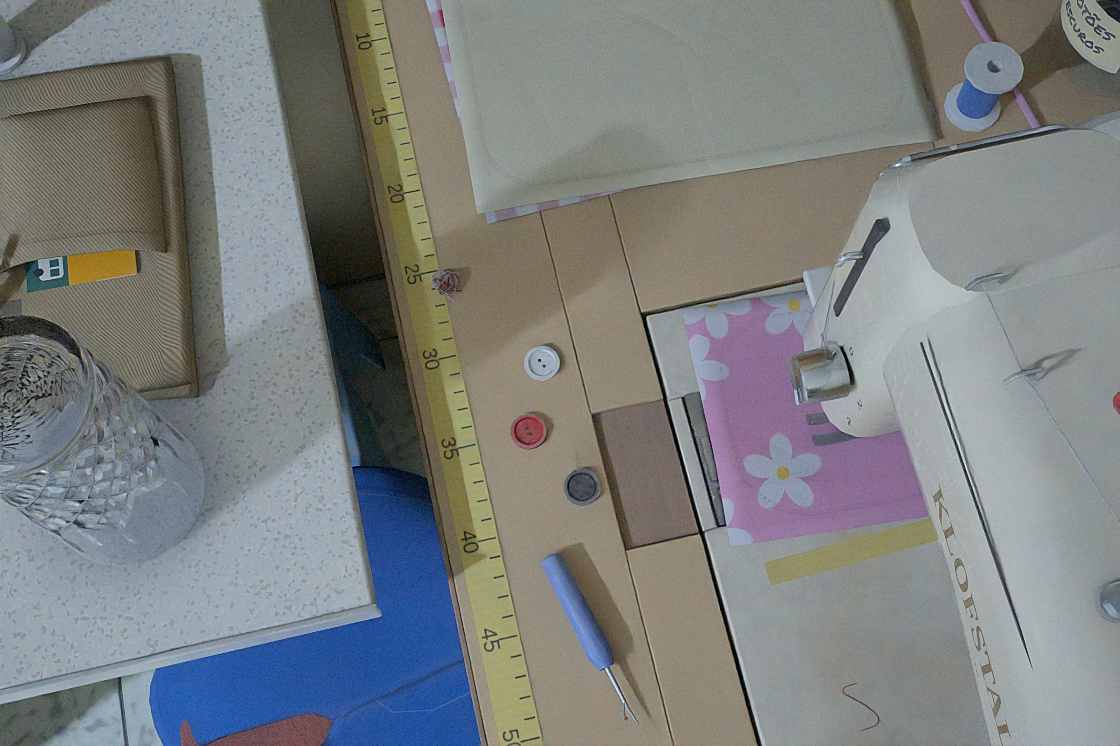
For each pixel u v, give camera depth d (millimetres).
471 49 766
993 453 437
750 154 743
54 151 675
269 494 644
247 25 731
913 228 455
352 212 1326
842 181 742
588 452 691
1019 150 465
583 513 680
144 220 670
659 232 732
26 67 723
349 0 782
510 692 650
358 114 759
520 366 707
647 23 773
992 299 448
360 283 1473
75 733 1382
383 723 918
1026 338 442
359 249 1406
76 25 732
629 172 739
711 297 721
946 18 777
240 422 656
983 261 451
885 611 663
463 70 761
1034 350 441
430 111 758
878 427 575
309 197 1278
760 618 662
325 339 673
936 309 457
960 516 455
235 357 667
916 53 769
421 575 948
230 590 629
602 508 681
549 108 754
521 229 733
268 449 652
